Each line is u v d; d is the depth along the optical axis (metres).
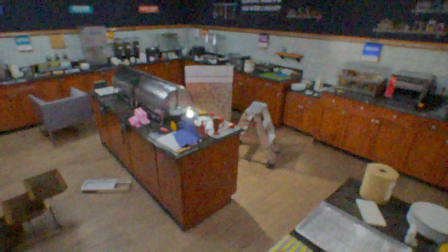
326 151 3.862
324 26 4.019
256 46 5.139
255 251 2.270
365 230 1.361
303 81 4.378
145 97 2.699
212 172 2.446
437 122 2.807
